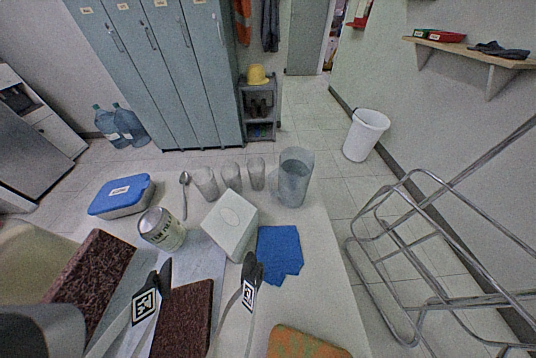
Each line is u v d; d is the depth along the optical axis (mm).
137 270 331
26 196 1222
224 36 1013
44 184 1334
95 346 87
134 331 265
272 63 1498
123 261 326
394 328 749
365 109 1457
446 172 1005
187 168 1555
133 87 1200
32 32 1196
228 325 273
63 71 1420
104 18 904
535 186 643
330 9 2738
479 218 842
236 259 323
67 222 1169
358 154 1482
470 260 384
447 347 694
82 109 1700
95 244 268
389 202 1235
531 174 654
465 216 907
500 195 756
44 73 1415
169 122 1441
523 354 658
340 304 289
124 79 1155
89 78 1483
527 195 667
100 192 415
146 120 1412
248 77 1387
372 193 1298
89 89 1556
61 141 1564
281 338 224
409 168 1280
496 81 709
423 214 474
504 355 448
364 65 1814
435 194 596
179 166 1577
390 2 1398
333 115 2221
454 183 533
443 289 821
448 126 984
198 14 928
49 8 1110
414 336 685
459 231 939
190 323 256
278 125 2007
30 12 1111
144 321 275
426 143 1132
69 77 1461
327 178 1423
